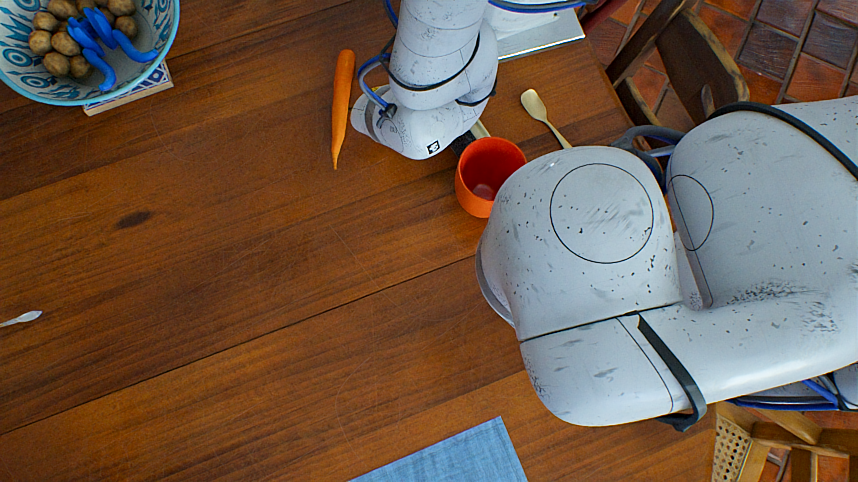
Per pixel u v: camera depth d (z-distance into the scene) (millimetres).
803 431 935
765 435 1048
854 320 239
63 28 821
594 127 896
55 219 837
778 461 1518
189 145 870
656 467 778
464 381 798
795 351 236
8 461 757
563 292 243
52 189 848
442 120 688
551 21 918
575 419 253
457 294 827
